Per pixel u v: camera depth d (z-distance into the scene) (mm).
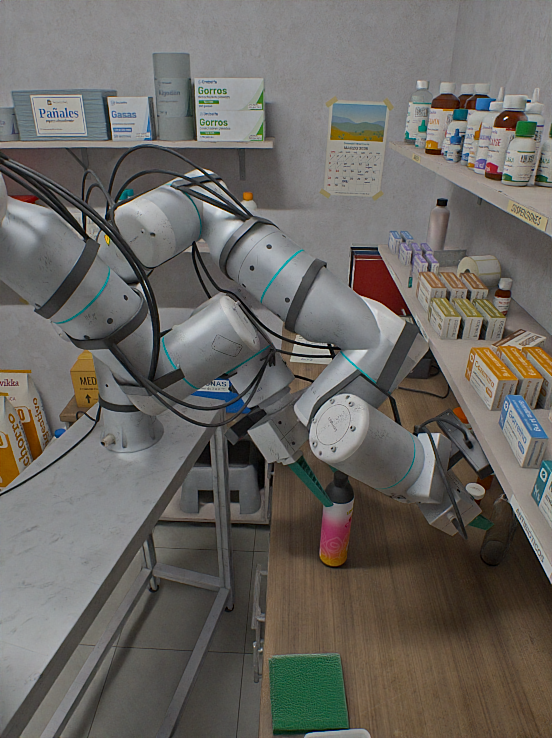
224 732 1494
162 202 724
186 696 1460
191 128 1611
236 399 746
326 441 659
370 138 1768
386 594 899
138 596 1773
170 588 1944
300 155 1806
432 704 731
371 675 770
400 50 1634
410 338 696
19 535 989
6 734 683
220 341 726
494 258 1167
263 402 852
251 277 739
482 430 696
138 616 1835
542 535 527
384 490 713
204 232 782
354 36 1620
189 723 1515
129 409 1185
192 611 1857
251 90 1531
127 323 661
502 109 758
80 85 1718
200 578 1823
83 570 918
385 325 709
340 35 1620
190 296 2086
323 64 1663
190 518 2168
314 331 731
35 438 2264
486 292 1041
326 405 693
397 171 1819
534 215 549
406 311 1818
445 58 1639
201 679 1635
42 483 1124
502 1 1230
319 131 1764
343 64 1661
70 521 1024
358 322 711
